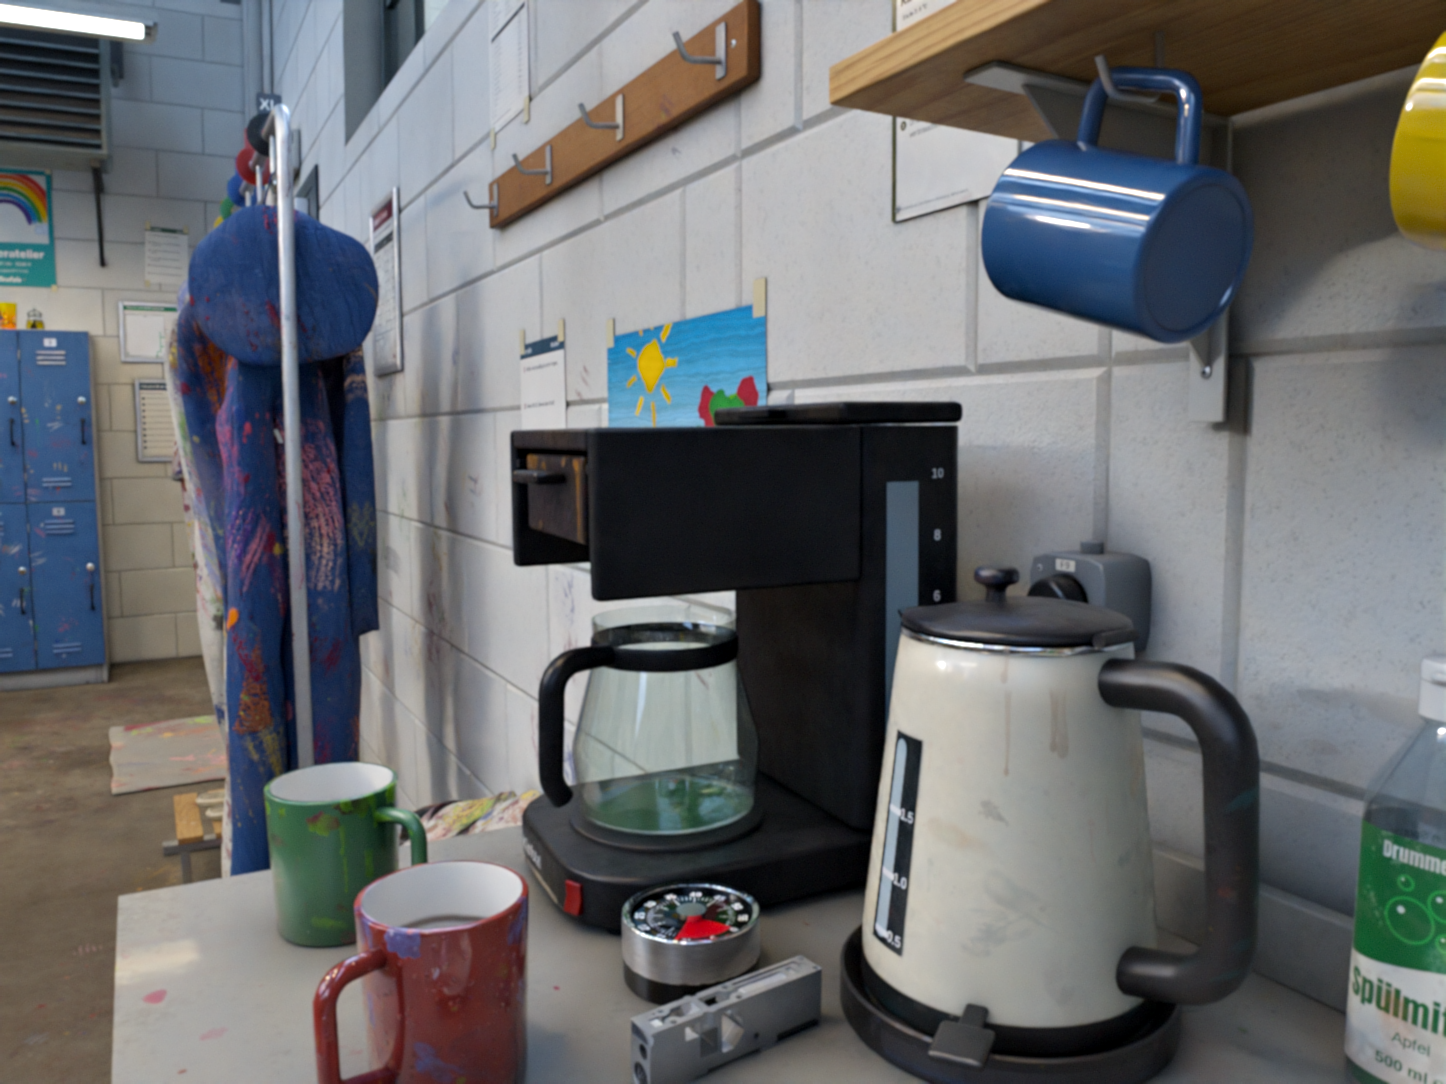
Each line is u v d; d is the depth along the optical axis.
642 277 1.348
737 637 0.739
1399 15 0.449
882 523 0.697
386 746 2.980
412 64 2.368
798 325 1.037
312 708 2.027
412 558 2.569
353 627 2.101
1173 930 0.648
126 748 4.039
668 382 1.291
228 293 1.855
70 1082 1.926
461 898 0.540
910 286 0.886
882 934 0.539
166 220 5.543
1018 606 0.542
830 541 0.681
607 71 1.415
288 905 0.638
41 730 4.318
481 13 1.898
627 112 1.320
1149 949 0.496
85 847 3.072
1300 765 0.600
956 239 0.834
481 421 2.000
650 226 1.321
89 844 3.095
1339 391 0.570
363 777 0.703
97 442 5.463
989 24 0.474
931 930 0.511
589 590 1.555
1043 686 0.494
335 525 2.017
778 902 0.703
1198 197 0.433
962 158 0.817
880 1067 0.515
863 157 0.933
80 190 5.338
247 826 1.941
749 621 0.846
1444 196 0.328
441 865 0.538
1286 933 0.580
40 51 4.689
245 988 0.589
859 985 0.559
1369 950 0.476
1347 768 0.576
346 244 1.895
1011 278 0.500
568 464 0.666
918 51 0.518
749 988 0.533
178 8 5.487
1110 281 0.444
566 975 0.607
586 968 0.615
